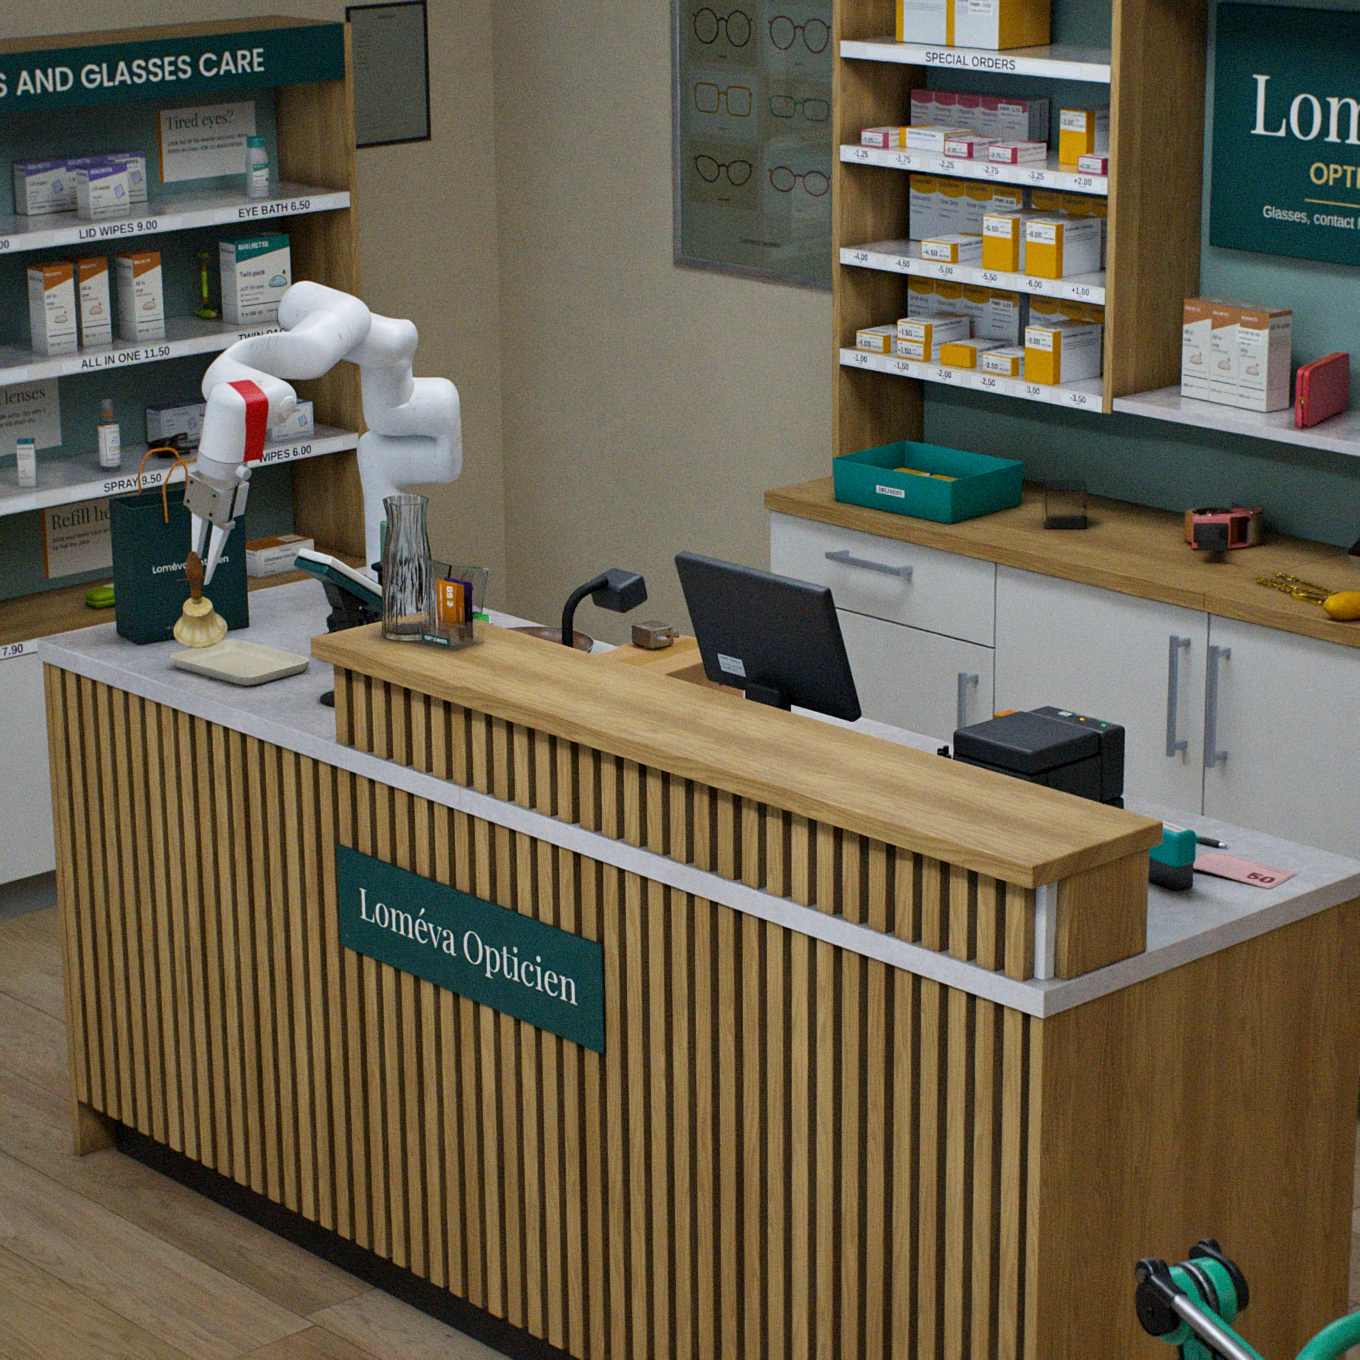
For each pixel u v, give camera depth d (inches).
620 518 306.51
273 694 210.78
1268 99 242.30
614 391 303.70
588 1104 189.99
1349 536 246.06
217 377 204.31
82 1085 231.14
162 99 283.69
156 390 289.04
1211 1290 108.72
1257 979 173.45
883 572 256.02
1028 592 247.84
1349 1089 181.05
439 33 302.53
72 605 280.95
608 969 186.29
